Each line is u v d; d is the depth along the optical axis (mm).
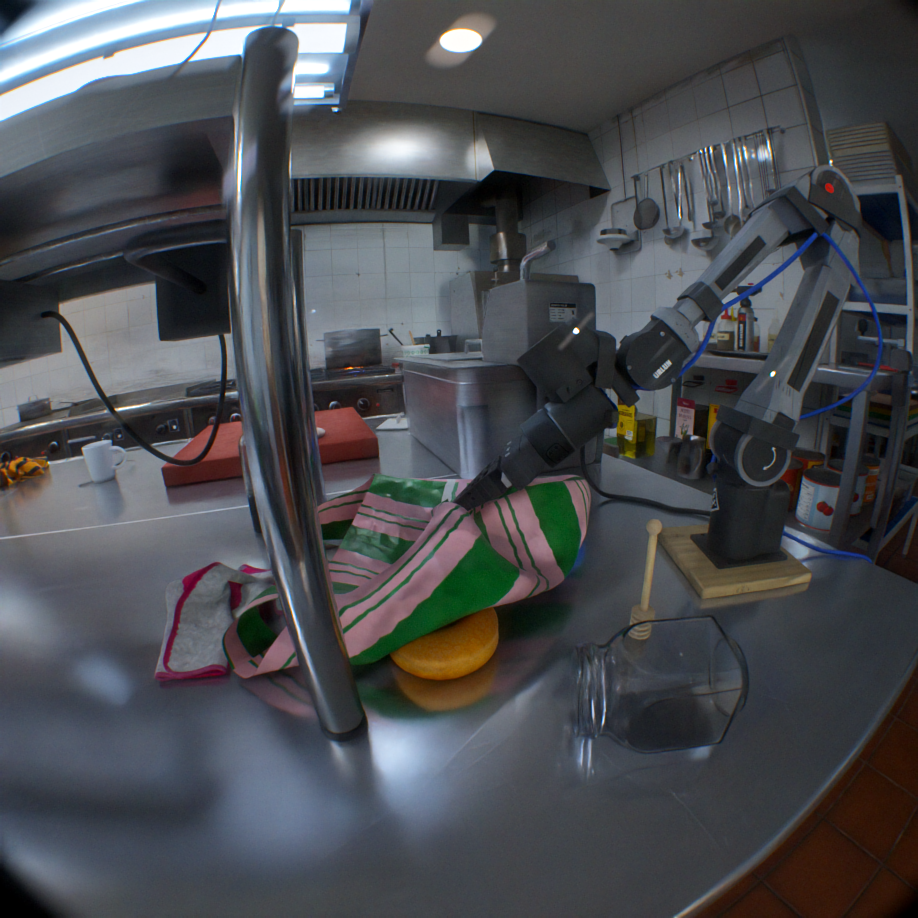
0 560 396
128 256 181
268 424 182
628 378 406
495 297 696
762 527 394
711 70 1369
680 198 1758
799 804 147
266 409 180
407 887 140
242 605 369
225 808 171
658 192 1971
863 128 867
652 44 1292
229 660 289
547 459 406
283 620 368
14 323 238
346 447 895
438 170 2114
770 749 194
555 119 2192
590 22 1199
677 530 490
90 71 311
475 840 170
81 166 174
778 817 145
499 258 2712
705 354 1349
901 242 1327
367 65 1512
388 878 145
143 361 2563
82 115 110
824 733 189
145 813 148
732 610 346
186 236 184
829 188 276
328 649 220
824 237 290
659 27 1151
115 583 399
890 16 513
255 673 273
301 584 205
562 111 2080
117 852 112
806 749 183
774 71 1079
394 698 280
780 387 352
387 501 499
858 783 610
